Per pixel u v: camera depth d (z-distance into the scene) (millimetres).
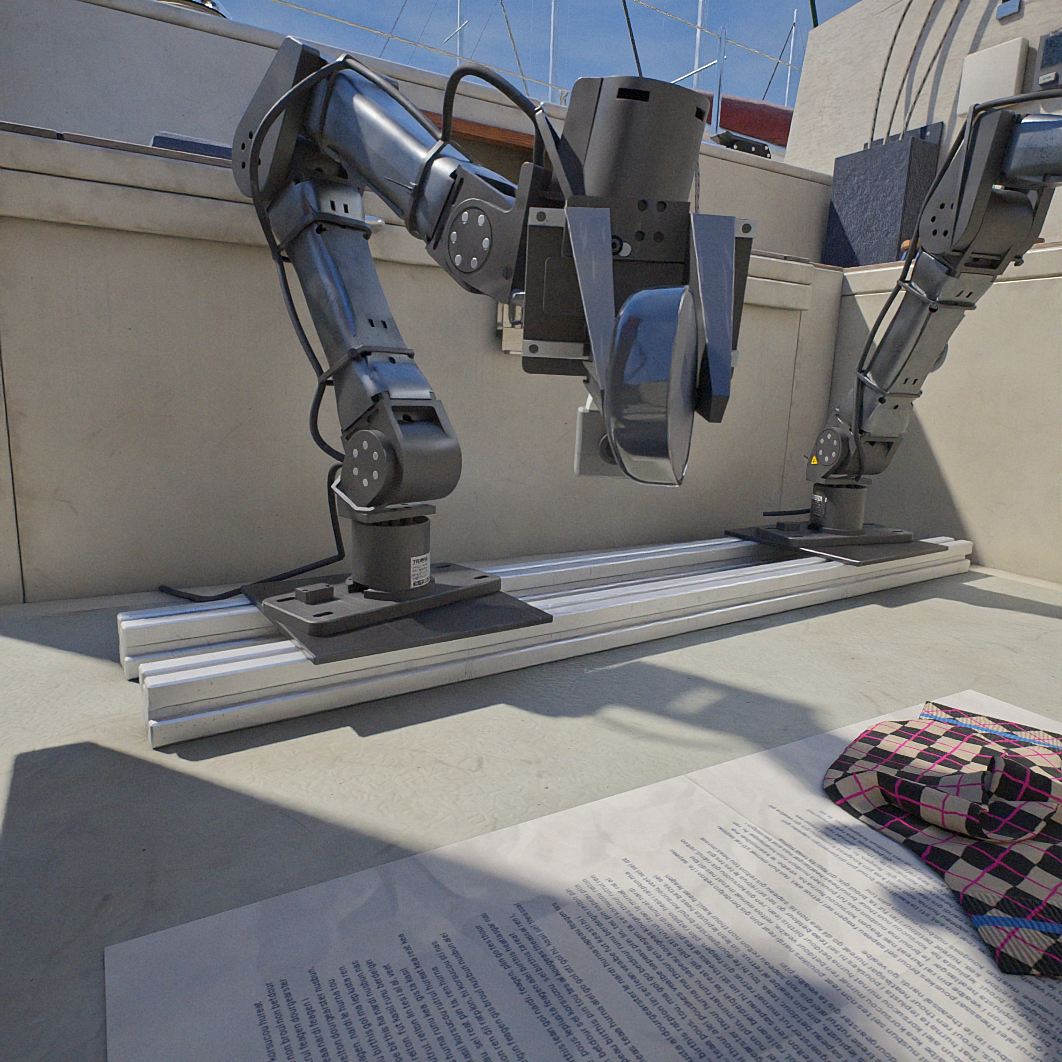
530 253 332
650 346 230
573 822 382
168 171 682
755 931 310
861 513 896
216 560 784
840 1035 261
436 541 908
